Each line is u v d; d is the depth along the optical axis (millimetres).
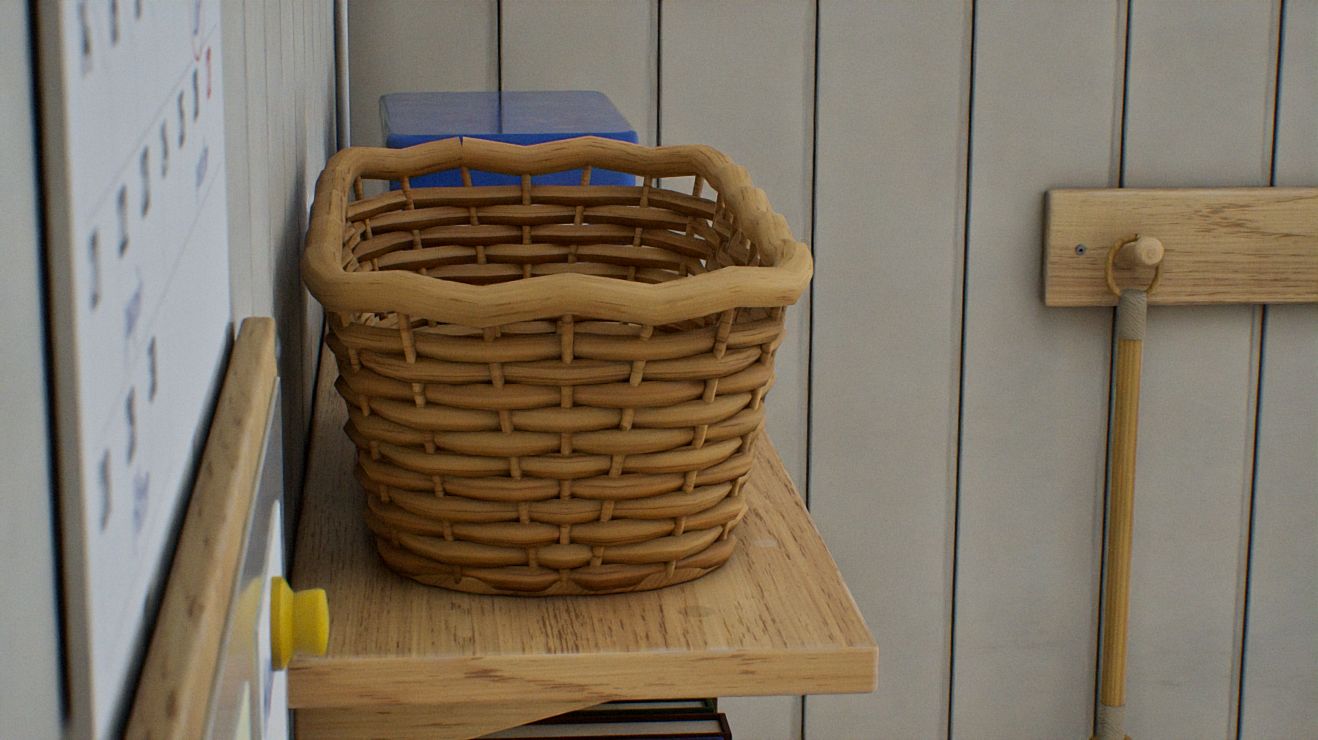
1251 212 2020
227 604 560
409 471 1017
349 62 1952
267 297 948
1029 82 2000
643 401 993
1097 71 2003
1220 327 2058
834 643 974
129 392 440
